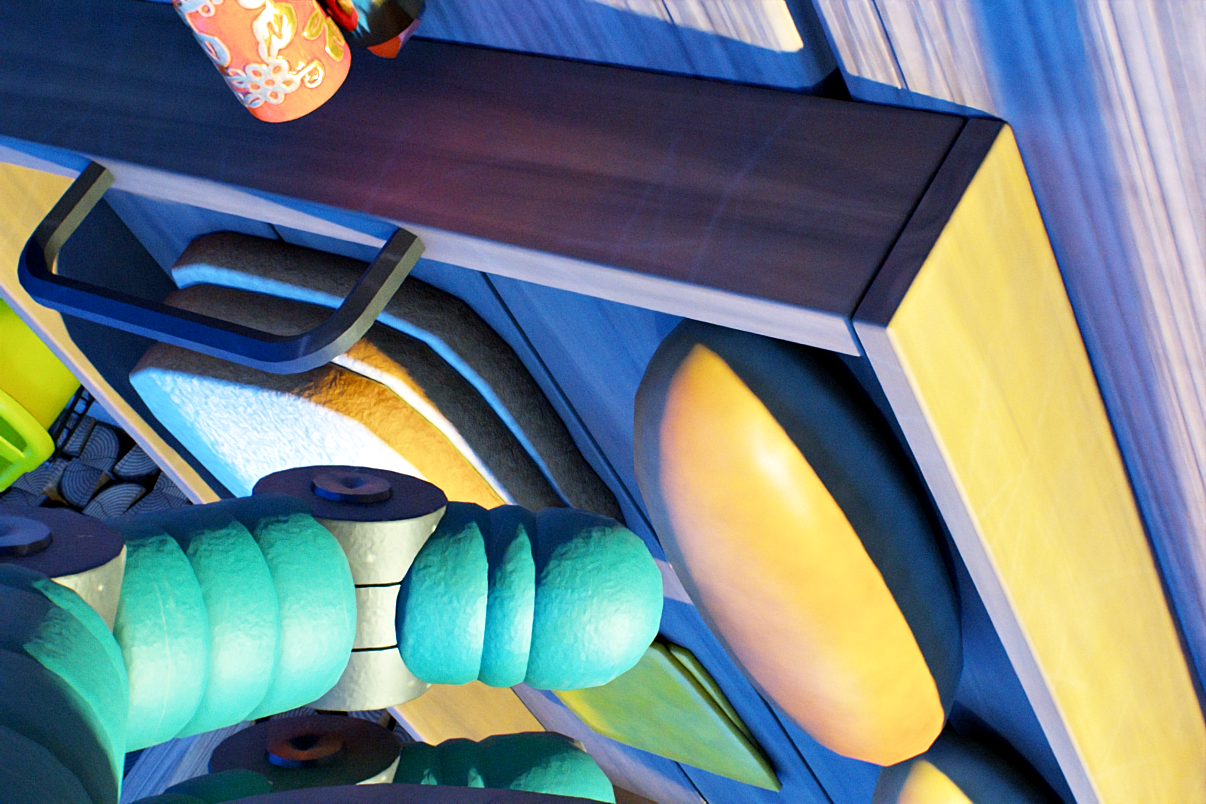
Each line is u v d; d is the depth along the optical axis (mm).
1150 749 439
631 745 693
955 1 311
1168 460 388
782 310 323
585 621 125
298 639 118
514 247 356
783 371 385
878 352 317
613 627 126
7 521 111
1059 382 363
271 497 122
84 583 107
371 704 125
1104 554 396
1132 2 291
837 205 331
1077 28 302
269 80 366
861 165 334
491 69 389
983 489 347
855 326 314
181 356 511
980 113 331
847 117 343
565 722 736
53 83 447
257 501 121
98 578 108
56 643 98
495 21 386
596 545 127
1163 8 289
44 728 88
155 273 568
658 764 718
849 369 407
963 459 339
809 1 344
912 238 319
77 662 98
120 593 110
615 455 507
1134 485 403
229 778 121
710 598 420
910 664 431
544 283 360
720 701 614
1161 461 390
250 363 371
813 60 350
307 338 363
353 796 61
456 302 477
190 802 118
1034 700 397
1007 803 513
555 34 379
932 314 320
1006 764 521
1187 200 321
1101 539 393
